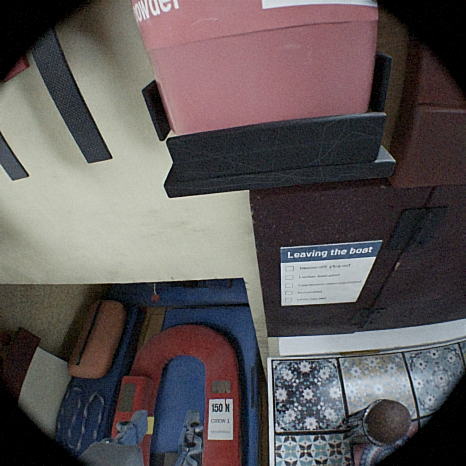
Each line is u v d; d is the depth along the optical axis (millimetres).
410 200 169
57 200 208
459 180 144
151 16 55
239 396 581
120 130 159
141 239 241
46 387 611
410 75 114
